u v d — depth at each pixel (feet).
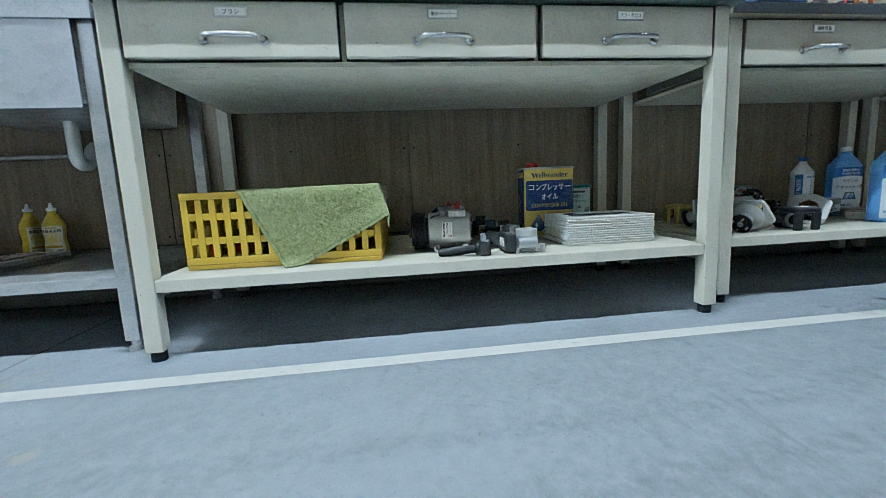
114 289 5.414
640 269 6.046
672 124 6.146
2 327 4.558
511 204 5.978
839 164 5.967
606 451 2.061
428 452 2.113
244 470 2.036
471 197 5.886
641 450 2.057
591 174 6.080
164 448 2.242
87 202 5.236
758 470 1.885
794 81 4.659
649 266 6.220
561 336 3.596
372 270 3.549
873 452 1.971
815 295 4.448
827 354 3.028
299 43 3.217
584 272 6.008
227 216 3.640
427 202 5.812
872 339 3.256
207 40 3.124
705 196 3.892
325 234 3.697
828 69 4.233
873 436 2.088
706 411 2.370
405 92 4.372
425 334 3.786
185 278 3.364
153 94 4.323
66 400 2.828
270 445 2.228
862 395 2.466
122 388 2.966
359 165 5.622
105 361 3.478
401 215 5.787
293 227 3.663
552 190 4.849
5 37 3.186
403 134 5.646
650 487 1.811
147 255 3.278
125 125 3.136
